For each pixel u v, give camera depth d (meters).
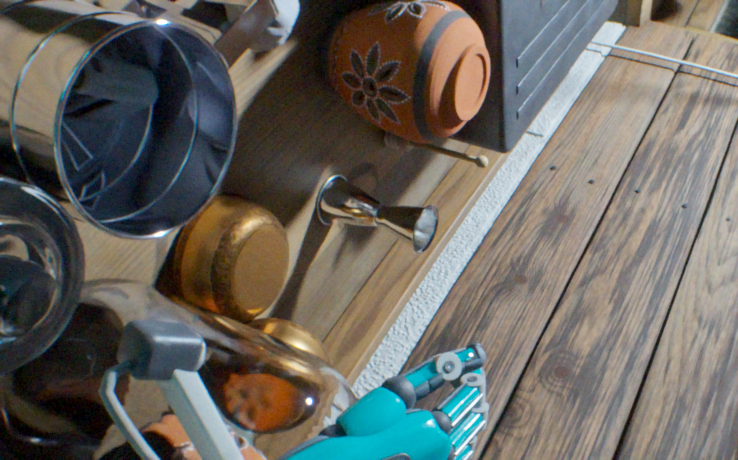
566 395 0.656
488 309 0.713
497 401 0.646
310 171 0.539
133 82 0.287
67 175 0.311
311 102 0.507
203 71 0.301
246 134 0.448
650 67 1.019
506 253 0.762
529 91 0.649
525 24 0.577
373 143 0.621
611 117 0.931
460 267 0.750
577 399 0.654
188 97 0.316
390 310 0.676
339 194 0.564
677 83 0.997
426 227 0.587
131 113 0.307
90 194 0.308
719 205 0.835
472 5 0.523
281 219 0.522
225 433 0.184
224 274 0.421
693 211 0.826
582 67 1.003
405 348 0.677
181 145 0.323
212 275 0.417
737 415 0.654
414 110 0.474
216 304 0.428
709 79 1.011
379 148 0.635
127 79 0.283
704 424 0.645
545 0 0.601
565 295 0.732
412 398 0.245
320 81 0.509
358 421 0.226
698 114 0.951
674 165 0.877
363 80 0.470
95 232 0.350
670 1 1.220
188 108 0.319
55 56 0.226
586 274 0.751
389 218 0.560
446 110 0.489
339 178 0.581
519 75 0.608
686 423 0.645
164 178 0.320
